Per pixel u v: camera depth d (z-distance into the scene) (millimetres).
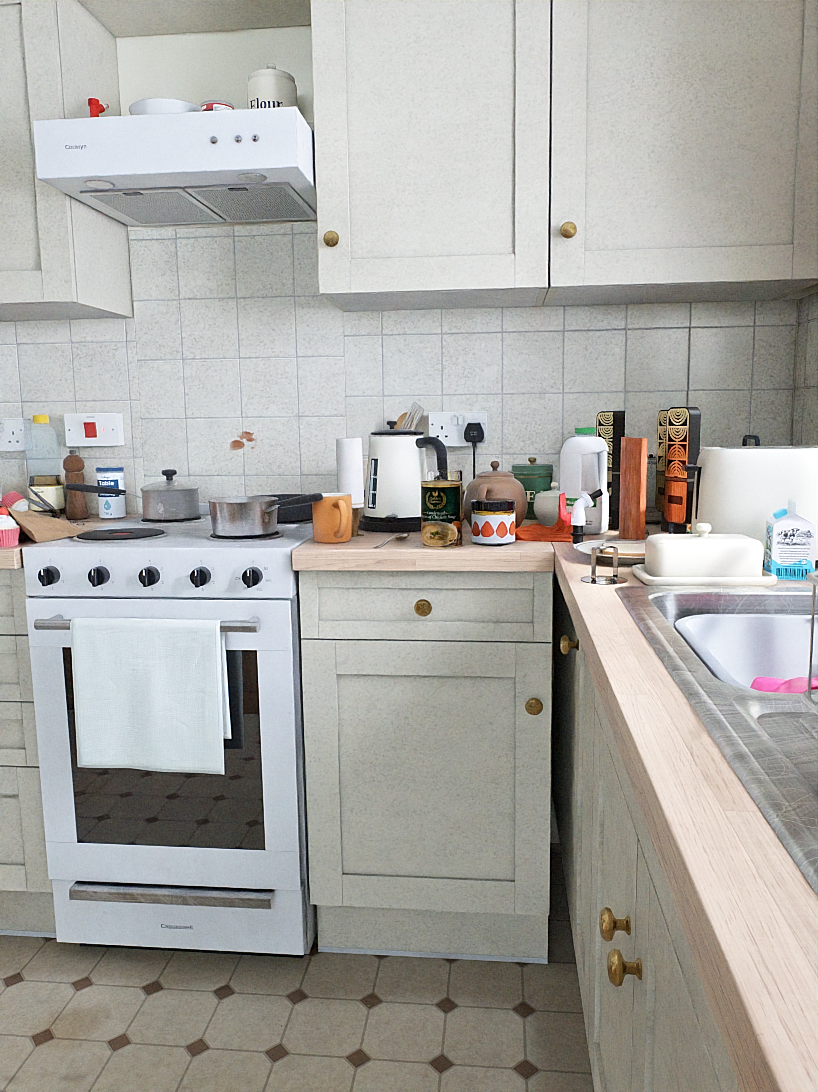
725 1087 523
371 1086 1453
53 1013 1644
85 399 2225
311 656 1661
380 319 2115
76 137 1697
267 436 2189
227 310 2152
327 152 1776
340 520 1628
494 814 1678
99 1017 1631
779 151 1693
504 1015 1621
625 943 938
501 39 1716
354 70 1754
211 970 1767
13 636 1721
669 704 709
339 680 1670
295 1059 1517
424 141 1760
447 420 2097
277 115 1650
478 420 2089
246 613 1628
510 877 1694
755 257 1719
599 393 2087
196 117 1667
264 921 1732
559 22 1692
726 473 1314
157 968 1776
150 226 2147
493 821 1680
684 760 593
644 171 1724
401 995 1682
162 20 1992
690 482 1519
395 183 1778
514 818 1675
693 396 2064
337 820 1706
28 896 1881
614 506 1797
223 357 2171
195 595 1639
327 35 1742
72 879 1753
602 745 1153
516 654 1617
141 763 1631
